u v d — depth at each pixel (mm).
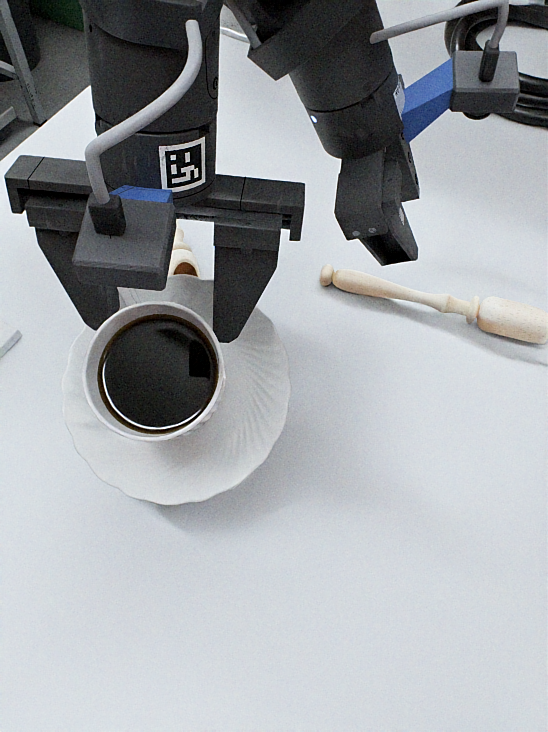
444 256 597
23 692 402
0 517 461
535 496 476
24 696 401
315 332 550
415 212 626
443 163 664
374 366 533
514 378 529
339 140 387
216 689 405
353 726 396
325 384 523
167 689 405
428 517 466
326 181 647
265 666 412
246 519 463
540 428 505
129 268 256
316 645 419
